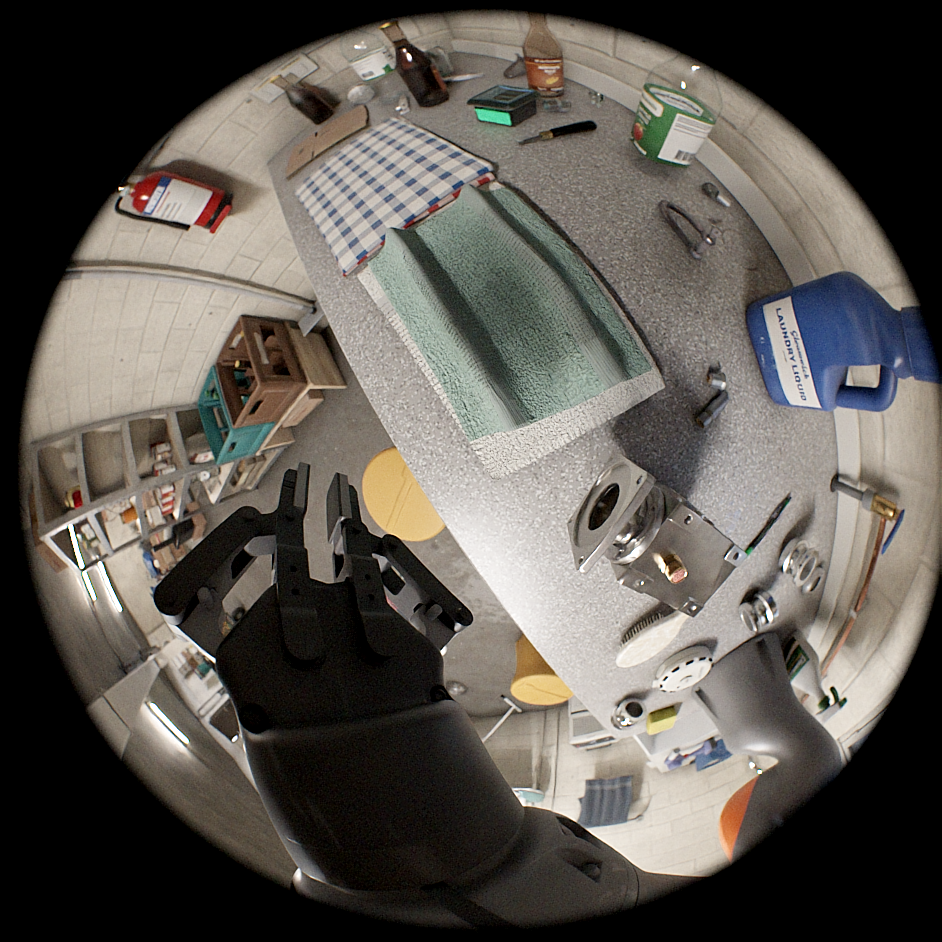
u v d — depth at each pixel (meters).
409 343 0.248
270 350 0.800
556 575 0.305
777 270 0.133
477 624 1.500
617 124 0.110
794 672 0.177
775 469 0.212
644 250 0.189
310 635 0.056
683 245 0.173
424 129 0.157
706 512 0.249
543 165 0.172
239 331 0.728
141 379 0.401
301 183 0.199
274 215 0.387
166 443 0.676
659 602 0.289
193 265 0.300
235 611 2.283
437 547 1.395
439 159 0.176
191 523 1.876
